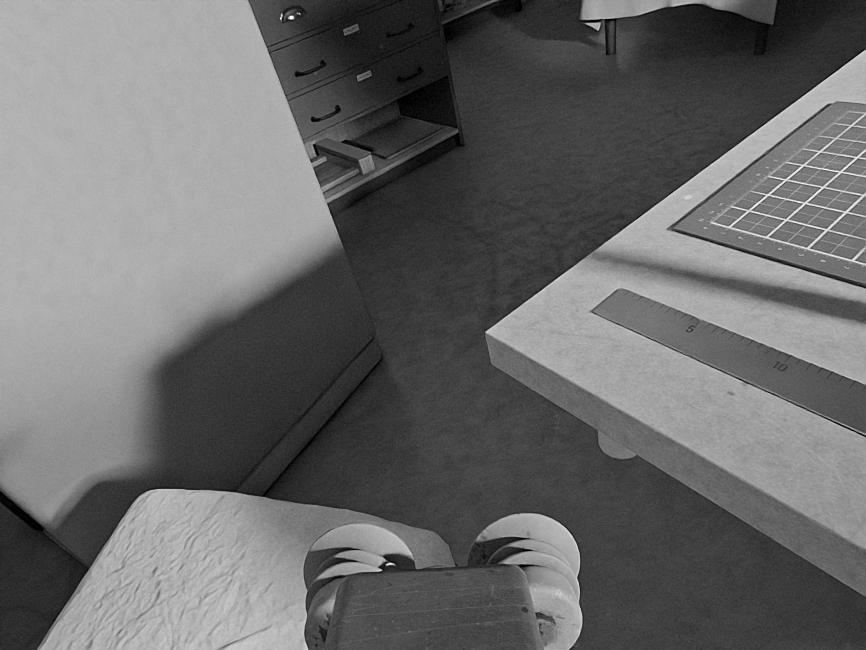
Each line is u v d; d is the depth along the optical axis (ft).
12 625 4.029
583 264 1.343
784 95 7.780
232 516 2.346
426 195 7.769
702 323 1.111
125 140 3.090
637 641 3.126
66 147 2.866
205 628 1.967
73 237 2.964
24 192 2.753
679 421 0.955
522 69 10.985
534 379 1.175
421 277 6.273
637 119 8.192
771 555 3.320
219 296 3.747
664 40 10.516
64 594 4.130
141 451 3.490
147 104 3.152
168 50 3.195
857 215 1.256
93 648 2.015
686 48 9.956
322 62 6.874
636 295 1.214
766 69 8.559
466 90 10.743
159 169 3.271
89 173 2.973
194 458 3.813
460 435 4.471
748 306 1.125
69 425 3.115
